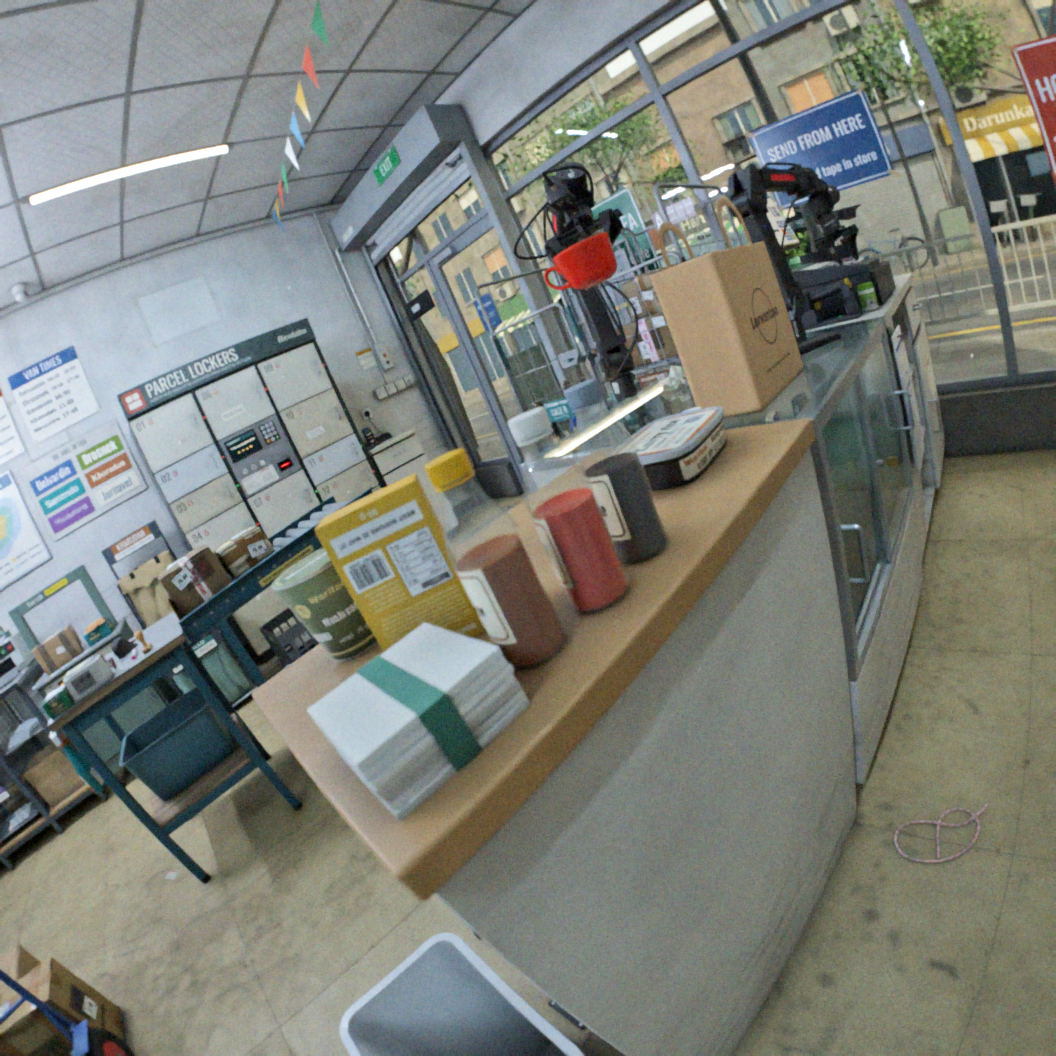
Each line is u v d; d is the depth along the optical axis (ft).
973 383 6.141
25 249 6.282
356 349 13.387
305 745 1.272
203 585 5.264
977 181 4.725
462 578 1.185
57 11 2.709
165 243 9.651
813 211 3.740
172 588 5.035
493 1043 2.053
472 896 0.908
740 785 1.666
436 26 6.780
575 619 1.371
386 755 0.889
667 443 1.992
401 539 1.386
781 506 1.887
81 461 8.765
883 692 3.143
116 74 4.248
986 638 3.684
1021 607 3.717
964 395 6.170
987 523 4.996
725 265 2.282
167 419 8.850
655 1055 1.380
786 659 1.914
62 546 8.487
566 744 1.041
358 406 13.440
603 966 1.173
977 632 3.801
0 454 7.518
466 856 0.862
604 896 1.175
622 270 8.840
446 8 6.352
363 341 13.523
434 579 1.432
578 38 6.937
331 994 2.990
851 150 5.714
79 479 8.738
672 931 1.402
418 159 9.485
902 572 3.540
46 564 8.223
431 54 7.622
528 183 9.646
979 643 3.686
